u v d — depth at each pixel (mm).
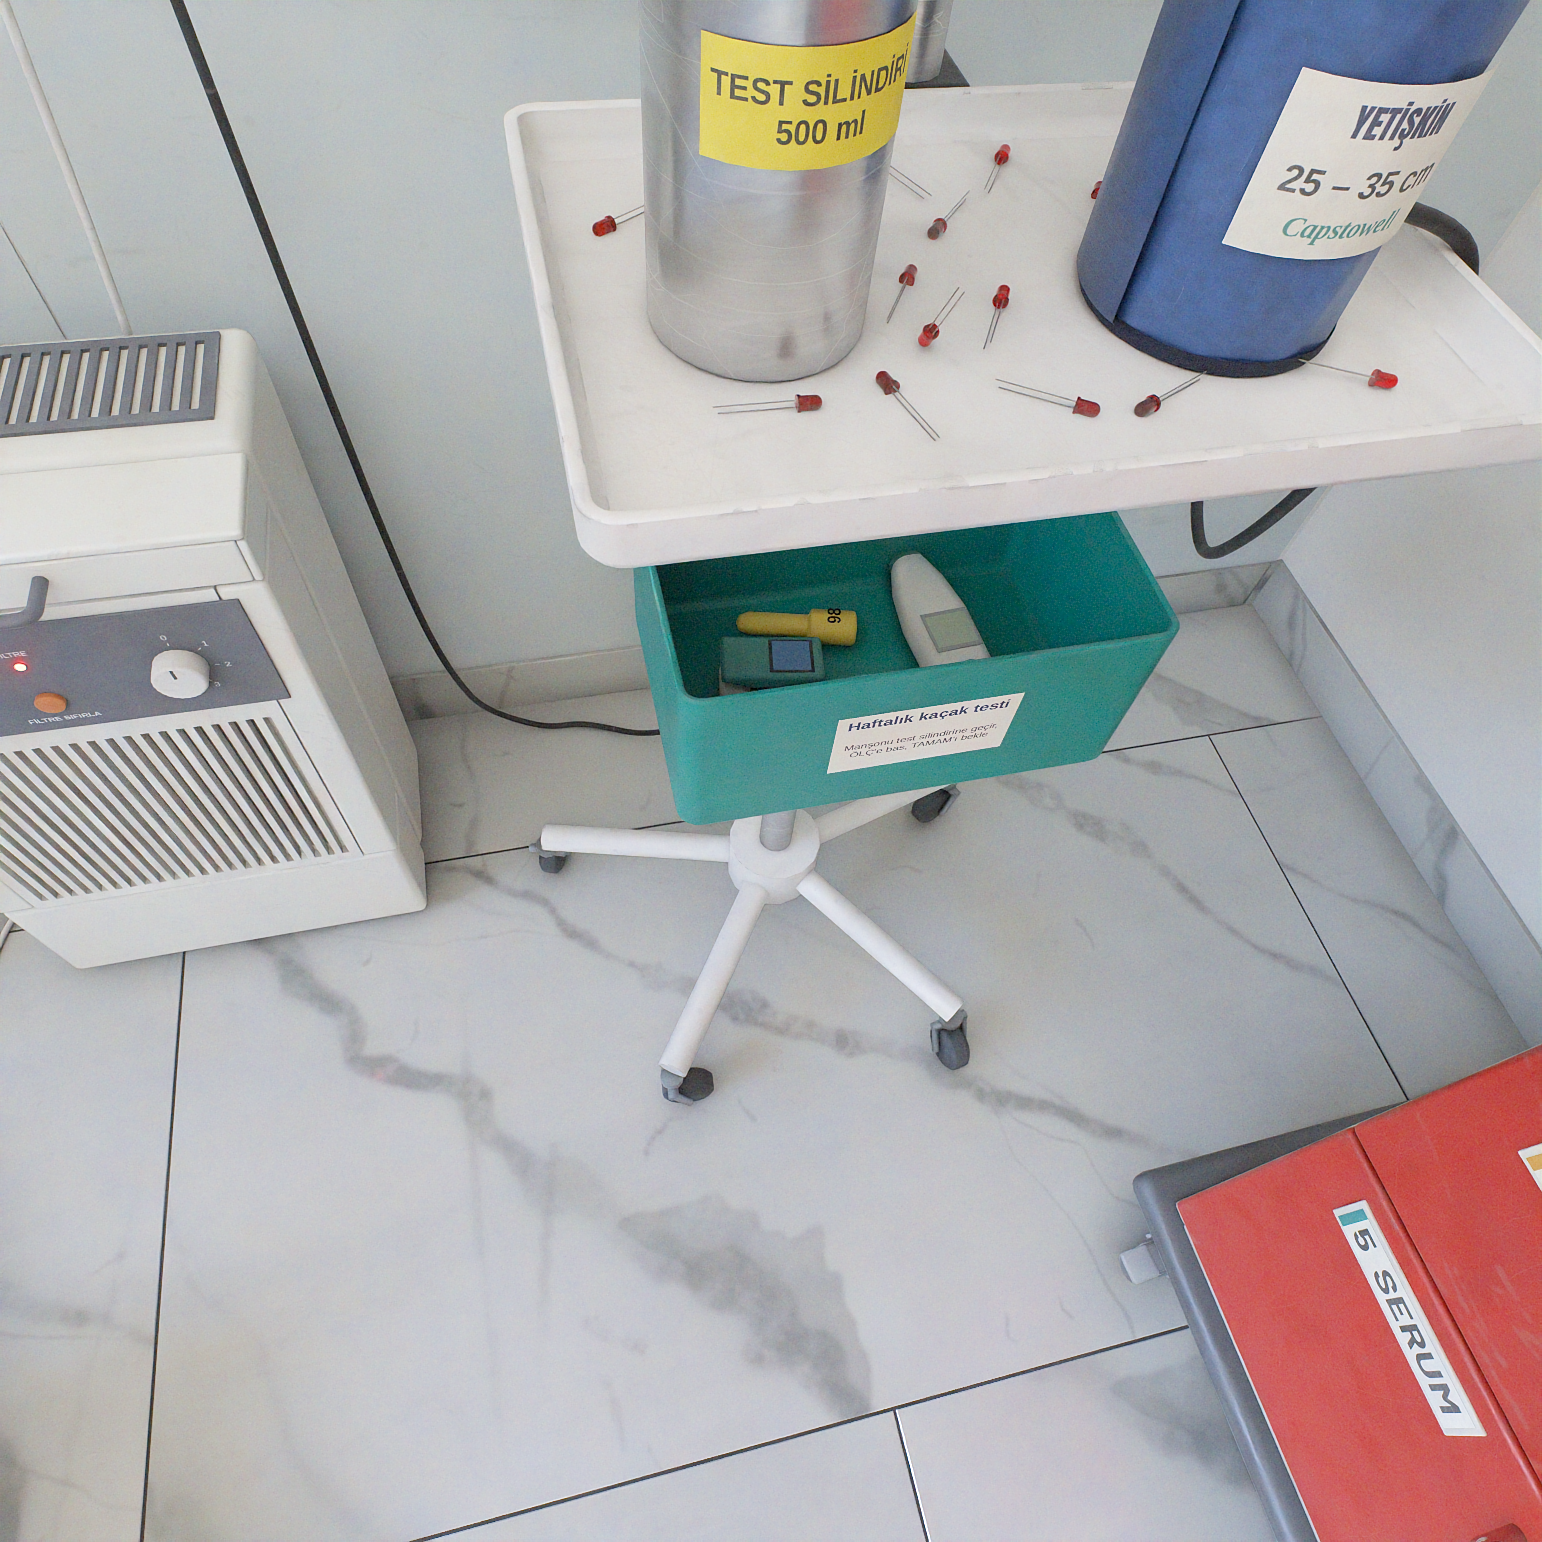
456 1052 1009
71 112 639
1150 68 319
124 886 904
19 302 726
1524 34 813
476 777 1179
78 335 755
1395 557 1172
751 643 598
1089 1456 865
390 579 1025
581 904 1103
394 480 926
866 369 348
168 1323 870
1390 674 1205
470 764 1188
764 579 651
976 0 703
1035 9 716
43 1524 793
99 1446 821
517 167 369
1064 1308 925
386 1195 935
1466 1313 540
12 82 620
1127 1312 926
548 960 1067
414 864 1032
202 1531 797
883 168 300
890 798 1083
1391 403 358
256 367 712
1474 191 928
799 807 576
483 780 1178
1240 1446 775
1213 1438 878
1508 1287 511
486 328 823
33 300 727
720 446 322
